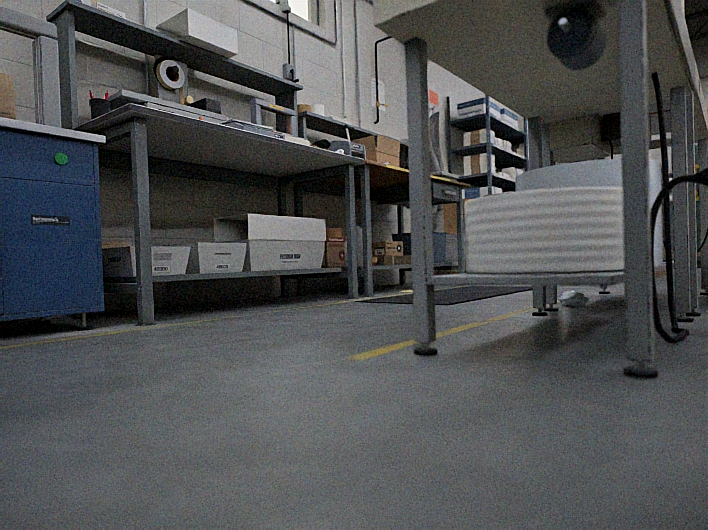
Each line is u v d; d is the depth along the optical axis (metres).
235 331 1.728
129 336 1.690
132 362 1.216
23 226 1.726
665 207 1.439
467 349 1.241
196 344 1.466
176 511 0.464
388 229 4.716
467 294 3.052
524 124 6.327
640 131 0.889
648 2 1.040
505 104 1.703
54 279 1.801
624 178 0.908
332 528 0.426
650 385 0.849
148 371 1.103
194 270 2.418
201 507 0.471
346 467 0.551
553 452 0.574
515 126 6.195
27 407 0.841
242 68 3.007
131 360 1.243
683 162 1.578
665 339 1.217
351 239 3.063
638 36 0.886
